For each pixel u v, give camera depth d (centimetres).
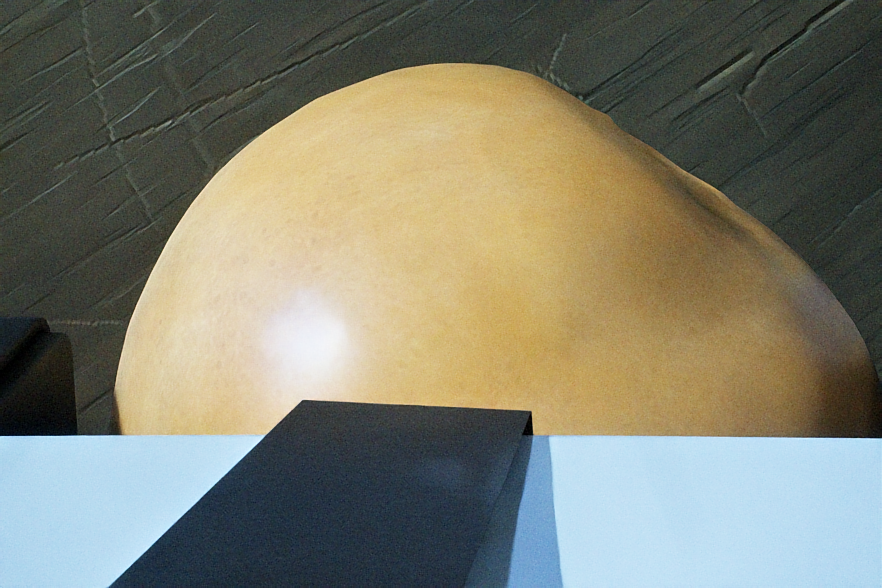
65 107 16.7
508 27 17.9
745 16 18.7
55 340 13.7
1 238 16.6
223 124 17.1
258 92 17.2
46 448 7.2
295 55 17.3
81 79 16.7
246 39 17.1
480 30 17.8
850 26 19.1
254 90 17.2
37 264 16.8
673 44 18.5
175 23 16.9
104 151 16.8
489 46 17.9
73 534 6.2
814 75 19.0
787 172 19.0
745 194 18.9
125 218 17.0
